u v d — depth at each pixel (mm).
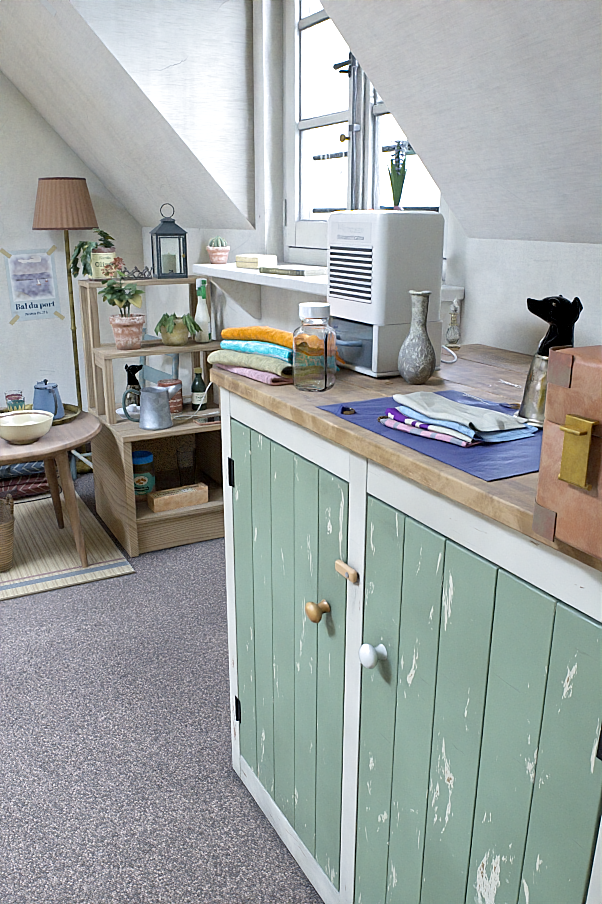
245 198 2402
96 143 2921
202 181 2429
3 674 1896
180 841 1385
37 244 3289
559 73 1047
